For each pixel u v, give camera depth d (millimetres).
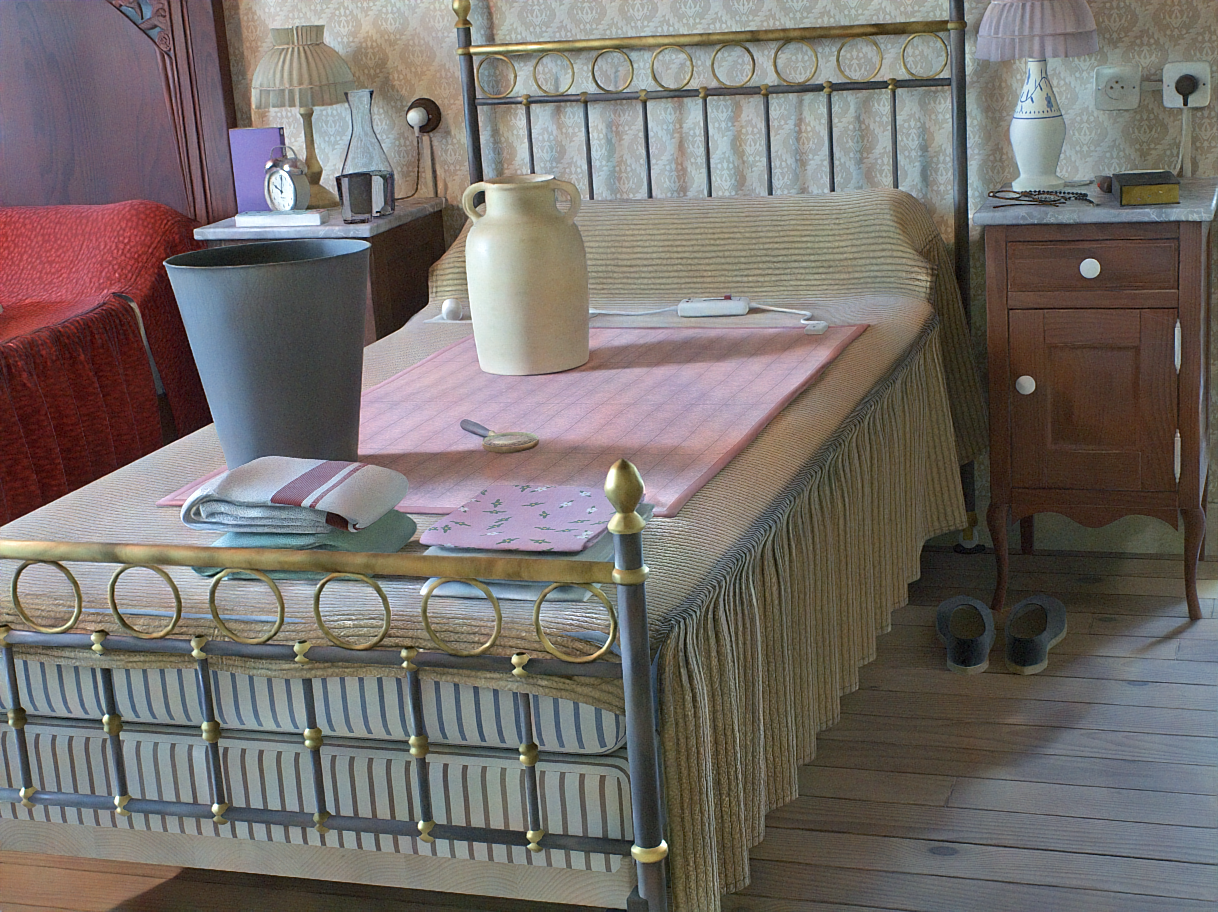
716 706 2222
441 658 2035
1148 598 3600
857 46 3783
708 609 2193
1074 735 3039
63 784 2287
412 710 2064
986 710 3155
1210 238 3597
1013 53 3492
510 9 3984
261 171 4006
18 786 2309
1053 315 3416
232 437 2600
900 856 2693
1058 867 2633
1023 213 3370
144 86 4239
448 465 2662
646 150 3927
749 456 2603
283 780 2188
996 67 3711
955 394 3698
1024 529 3872
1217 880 2571
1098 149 3691
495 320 3147
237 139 4005
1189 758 2932
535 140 4040
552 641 2021
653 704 2097
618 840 2031
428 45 4060
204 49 4156
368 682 2121
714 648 2208
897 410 3119
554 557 2097
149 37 4199
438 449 2749
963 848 2703
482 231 3138
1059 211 3353
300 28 3966
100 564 2353
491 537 2130
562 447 2712
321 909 2660
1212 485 3788
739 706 2339
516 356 3153
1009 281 3425
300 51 3974
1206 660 3295
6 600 2247
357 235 3781
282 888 2728
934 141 3784
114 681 2228
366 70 4119
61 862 2857
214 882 2761
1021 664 3283
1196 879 2577
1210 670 3252
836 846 2734
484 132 4071
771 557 2430
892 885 2614
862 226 3580
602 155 4003
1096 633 3449
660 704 2074
